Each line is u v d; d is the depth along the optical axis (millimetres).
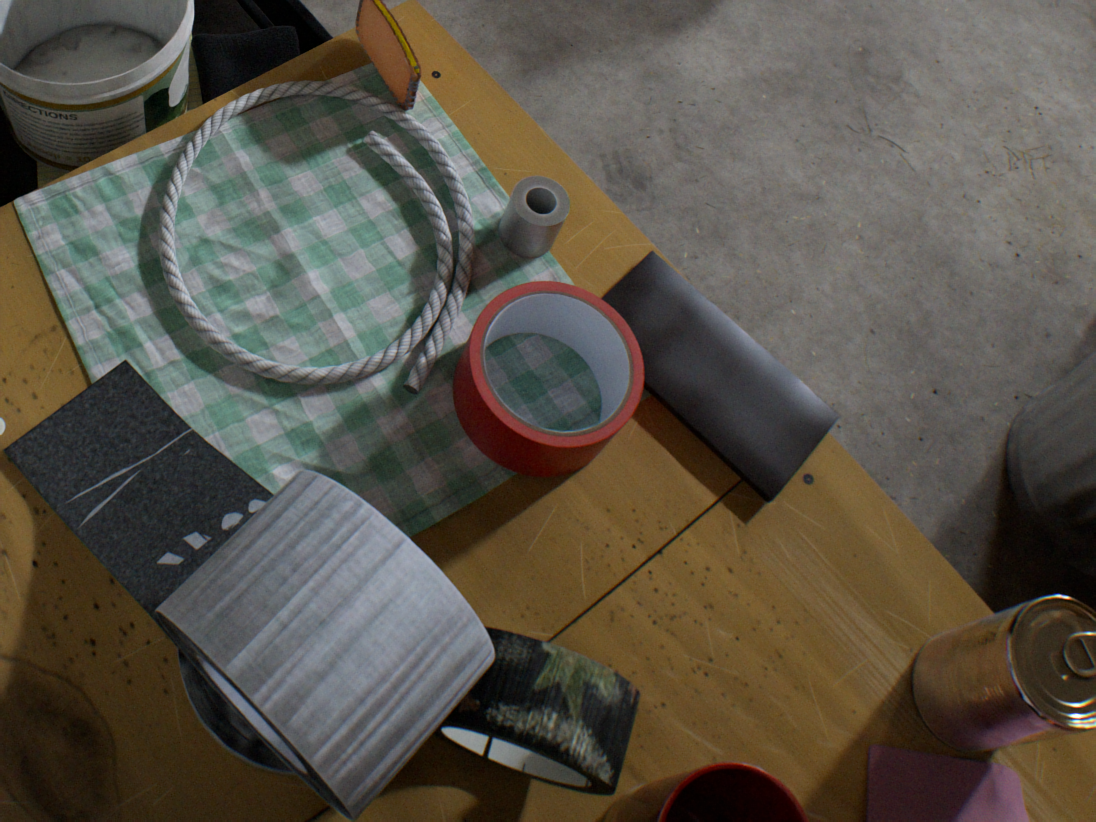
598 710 498
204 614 470
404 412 702
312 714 433
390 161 818
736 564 637
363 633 452
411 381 705
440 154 819
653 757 567
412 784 563
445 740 567
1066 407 1400
